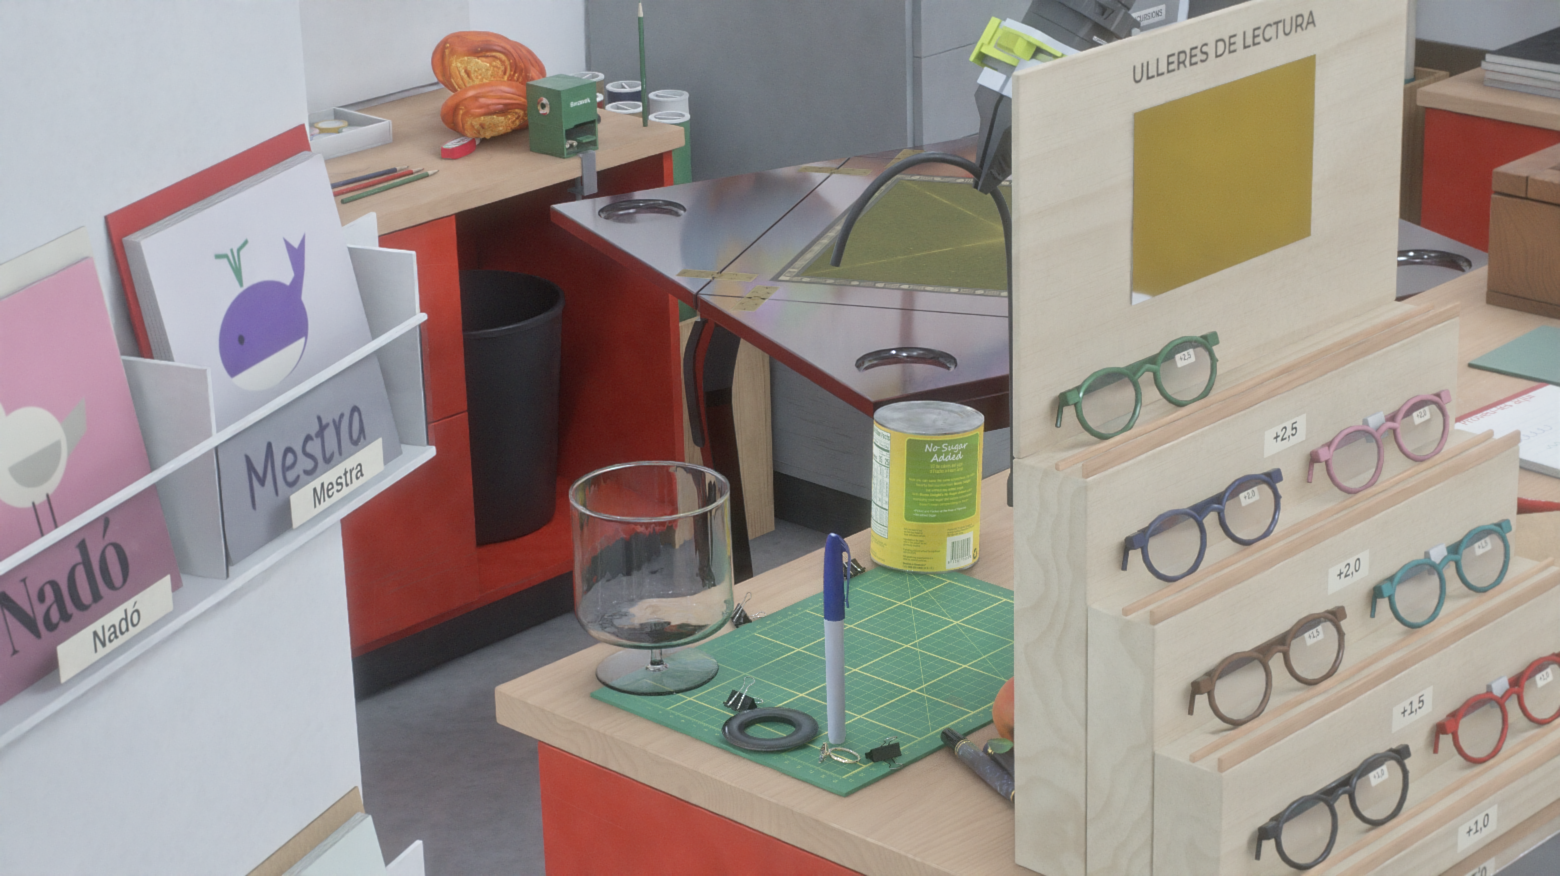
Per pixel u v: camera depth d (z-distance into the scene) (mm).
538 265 4703
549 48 4837
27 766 1226
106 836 1279
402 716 4269
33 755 1229
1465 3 5477
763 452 4786
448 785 4076
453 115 4322
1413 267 3562
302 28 4474
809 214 3784
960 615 2202
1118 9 2037
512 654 4445
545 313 4480
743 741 2017
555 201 4639
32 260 1189
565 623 4539
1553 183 2724
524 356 4469
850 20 4492
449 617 4358
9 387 1168
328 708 1425
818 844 1941
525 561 4495
